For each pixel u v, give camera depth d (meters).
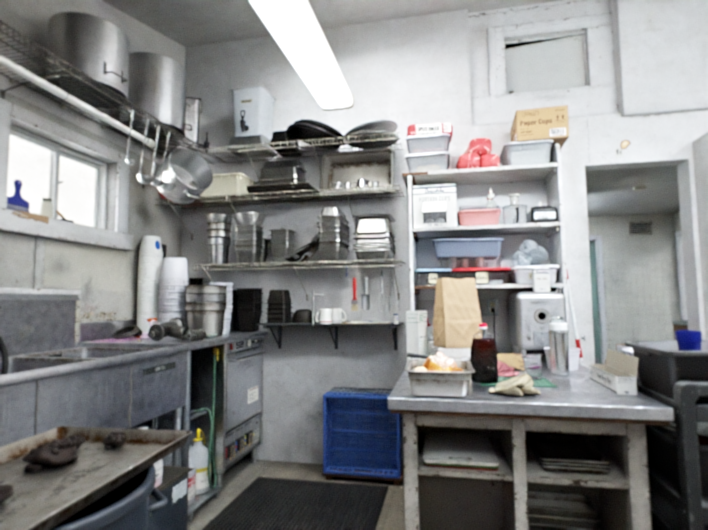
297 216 3.414
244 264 3.096
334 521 2.371
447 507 2.100
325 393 3.021
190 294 2.840
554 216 2.732
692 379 1.512
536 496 1.996
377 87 3.363
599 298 6.648
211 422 2.662
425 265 3.178
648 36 2.956
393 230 3.255
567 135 2.715
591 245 6.770
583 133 3.040
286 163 3.225
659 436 1.655
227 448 2.812
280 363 3.352
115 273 2.876
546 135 2.744
